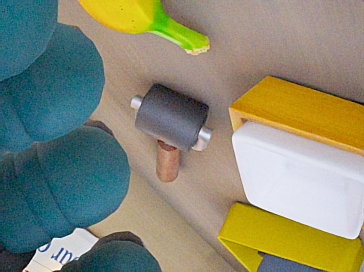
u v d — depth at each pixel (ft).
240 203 1.844
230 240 1.781
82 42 0.182
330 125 0.922
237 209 1.831
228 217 1.835
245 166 1.072
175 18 1.011
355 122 0.924
